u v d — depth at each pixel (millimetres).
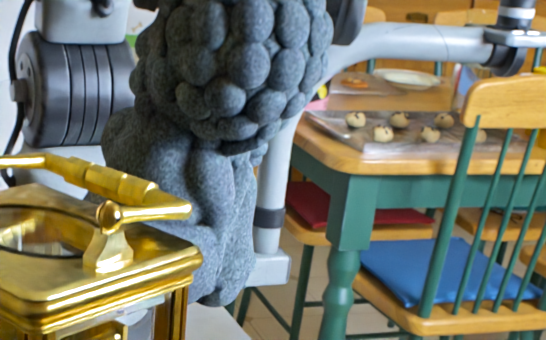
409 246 2136
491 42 734
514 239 2428
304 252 2335
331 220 1847
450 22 2603
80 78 615
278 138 738
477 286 1938
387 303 1919
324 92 2020
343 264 1842
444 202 1855
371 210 1802
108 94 625
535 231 2432
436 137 1821
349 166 1695
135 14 3369
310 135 1827
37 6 614
